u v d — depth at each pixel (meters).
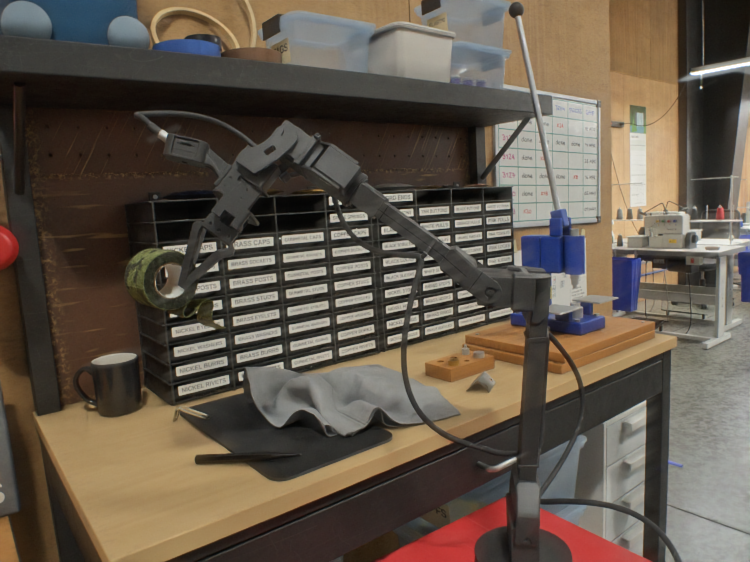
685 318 5.217
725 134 6.735
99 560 0.653
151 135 1.126
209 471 0.759
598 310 2.214
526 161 1.866
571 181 2.030
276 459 0.764
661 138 6.387
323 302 1.214
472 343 1.270
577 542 0.873
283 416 0.930
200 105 1.090
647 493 1.365
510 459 0.919
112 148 1.083
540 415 0.680
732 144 6.689
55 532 1.059
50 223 1.027
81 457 0.823
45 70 0.782
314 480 0.718
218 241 1.068
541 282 0.654
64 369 1.058
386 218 0.675
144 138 1.118
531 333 0.668
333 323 1.233
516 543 0.676
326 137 1.376
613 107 5.727
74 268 1.057
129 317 1.125
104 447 0.856
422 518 1.323
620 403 1.188
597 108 2.102
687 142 6.580
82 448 0.856
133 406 1.002
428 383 1.078
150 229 1.004
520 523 0.671
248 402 1.010
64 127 1.029
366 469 0.764
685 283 6.801
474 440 0.909
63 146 1.031
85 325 1.076
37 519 1.062
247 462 0.774
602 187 2.171
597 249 2.179
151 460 0.802
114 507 0.673
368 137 1.453
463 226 1.459
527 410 0.682
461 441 0.694
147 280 0.621
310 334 1.200
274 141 0.671
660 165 6.412
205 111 1.158
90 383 1.088
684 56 6.465
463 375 1.094
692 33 6.498
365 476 0.764
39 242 1.018
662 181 6.465
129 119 1.098
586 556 0.837
